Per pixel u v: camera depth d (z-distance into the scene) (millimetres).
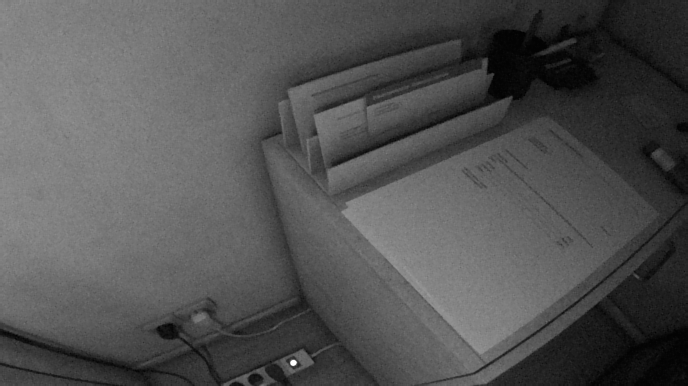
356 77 442
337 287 627
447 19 496
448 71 439
